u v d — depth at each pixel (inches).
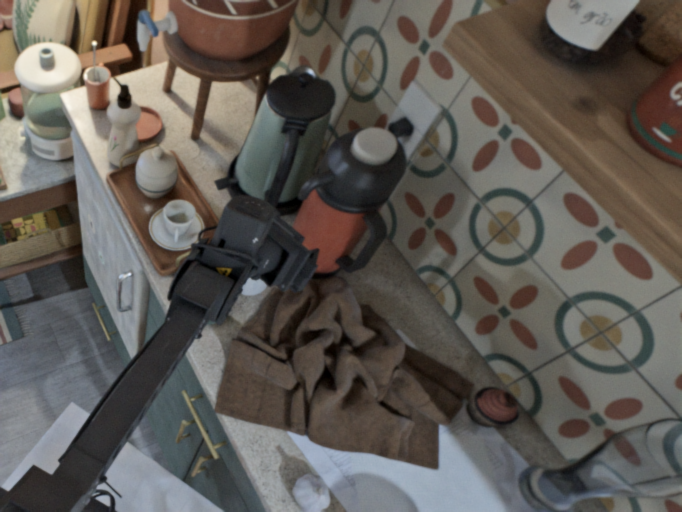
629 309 30.28
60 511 16.37
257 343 39.09
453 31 23.37
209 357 40.53
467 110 34.89
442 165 37.75
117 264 54.40
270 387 39.25
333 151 35.17
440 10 34.52
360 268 39.53
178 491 38.17
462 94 34.87
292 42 47.93
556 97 21.35
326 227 38.15
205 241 27.67
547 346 35.26
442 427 38.05
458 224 38.11
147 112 50.76
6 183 61.99
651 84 20.11
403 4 36.75
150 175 44.11
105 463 18.45
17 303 82.89
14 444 73.62
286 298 41.53
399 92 39.14
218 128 50.06
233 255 27.07
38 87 55.61
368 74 41.20
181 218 44.89
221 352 40.69
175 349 22.99
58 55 56.93
